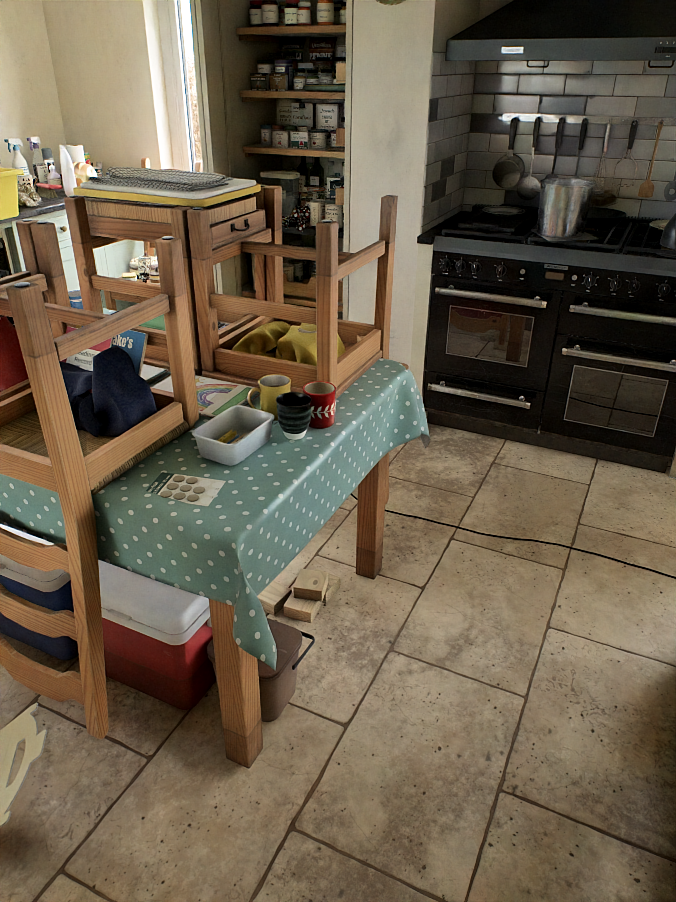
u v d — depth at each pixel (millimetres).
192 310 1875
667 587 2325
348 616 2204
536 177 3164
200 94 2768
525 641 2109
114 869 1514
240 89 3214
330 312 1693
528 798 1660
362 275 3126
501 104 3094
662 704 1902
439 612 2220
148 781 1699
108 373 1548
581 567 2417
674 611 2223
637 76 2827
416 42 2601
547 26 2507
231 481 1481
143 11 3660
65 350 1267
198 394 1825
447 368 3115
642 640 2112
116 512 1409
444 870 1512
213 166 2903
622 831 1588
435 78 2662
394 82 2699
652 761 1747
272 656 1325
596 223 2860
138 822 1608
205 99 2774
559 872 1508
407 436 2026
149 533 1393
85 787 1686
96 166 4179
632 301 2644
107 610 1815
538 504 2761
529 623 2177
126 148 4089
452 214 3253
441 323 3031
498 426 3209
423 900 1458
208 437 1594
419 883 1488
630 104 2880
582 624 2172
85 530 1410
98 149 4182
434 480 2920
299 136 3227
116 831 1589
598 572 2393
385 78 2707
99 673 1558
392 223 1937
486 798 1660
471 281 2888
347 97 2803
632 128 2873
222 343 1969
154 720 1857
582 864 1523
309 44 3294
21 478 1440
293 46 3326
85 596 1456
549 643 2101
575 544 2532
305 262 3534
